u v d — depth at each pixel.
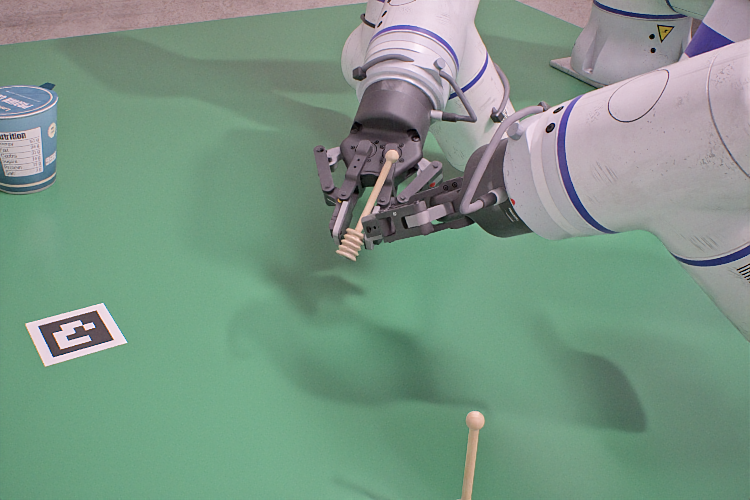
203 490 0.672
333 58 1.529
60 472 0.682
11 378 0.776
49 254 0.953
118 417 0.738
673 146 0.536
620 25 1.400
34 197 1.062
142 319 0.857
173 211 1.044
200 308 0.876
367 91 0.909
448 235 1.017
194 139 1.221
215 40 1.591
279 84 1.413
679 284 0.944
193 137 1.227
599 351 0.838
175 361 0.804
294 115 1.306
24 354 0.805
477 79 1.001
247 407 0.754
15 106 1.024
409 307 0.890
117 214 1.033
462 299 0.905
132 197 1.070
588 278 0.948
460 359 0.820
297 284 0.919
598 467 0.707
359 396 0.771
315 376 0.792
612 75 1.419
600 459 0.714
